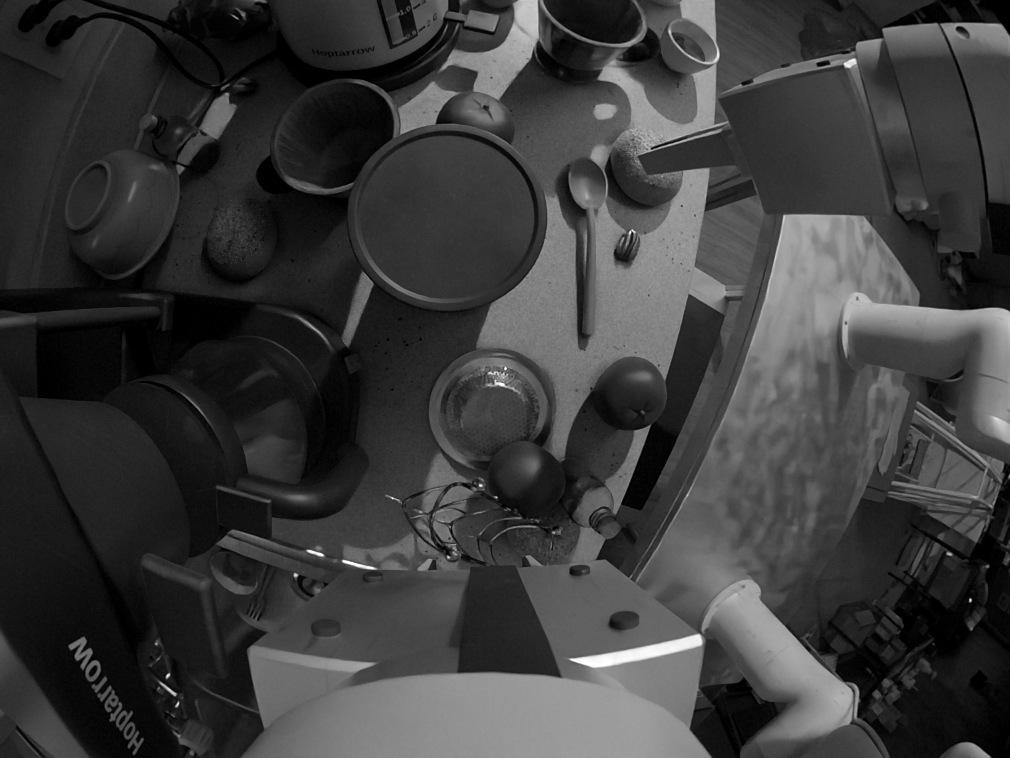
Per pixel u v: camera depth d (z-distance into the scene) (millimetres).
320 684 54
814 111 74
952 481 716
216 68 281
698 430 474
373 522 375
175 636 97
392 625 73
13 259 198
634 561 499
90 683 51
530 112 301
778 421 431
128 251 246
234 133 299
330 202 317
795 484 451
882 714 892
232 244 288
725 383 446
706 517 455
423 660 50
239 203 288
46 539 53
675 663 51
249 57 281
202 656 98
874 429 438
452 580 104
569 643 60
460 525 376
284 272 328
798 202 108
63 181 216
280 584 597
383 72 274
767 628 381
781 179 108
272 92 292
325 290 332
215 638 97
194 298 291
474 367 345
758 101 92
